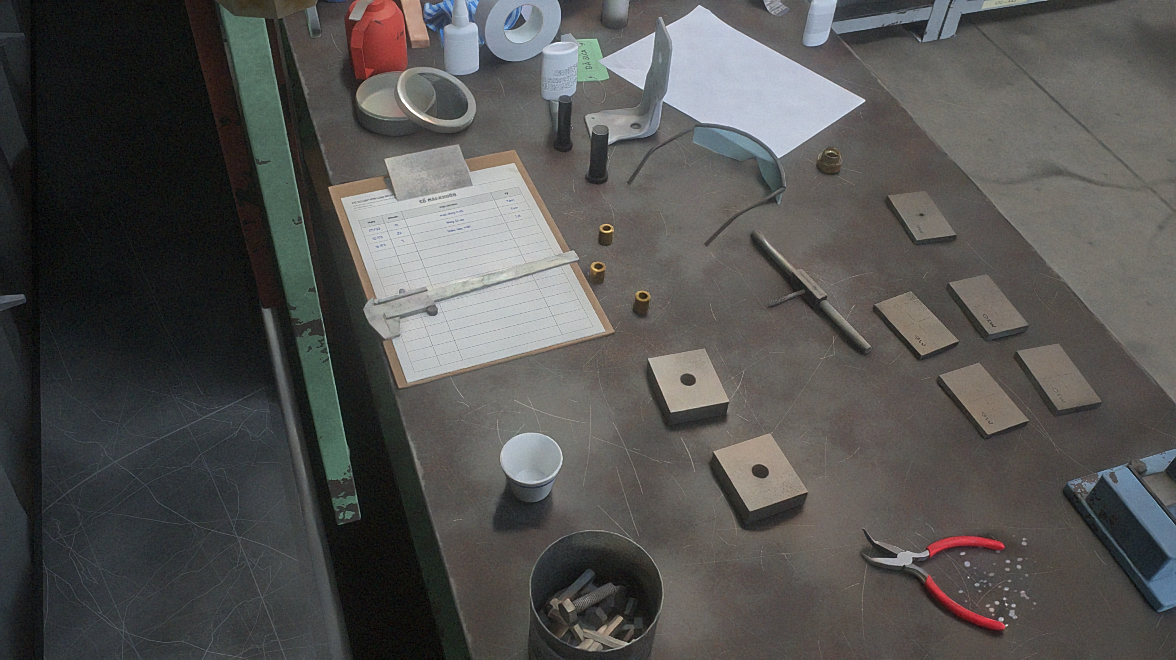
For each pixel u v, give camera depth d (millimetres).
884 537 941
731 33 1496
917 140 1346
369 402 2089
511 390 1034
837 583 907
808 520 949
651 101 1324
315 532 1016
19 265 712
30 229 806
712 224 1216
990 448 1015
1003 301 1139
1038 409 1051
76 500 568
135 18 889
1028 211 2595
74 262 690
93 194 736
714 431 1012
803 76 1431
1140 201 2643
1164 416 1053
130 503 569
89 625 520
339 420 647
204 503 571
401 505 1762
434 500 944
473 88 1375
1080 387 1061
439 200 1213
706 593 894
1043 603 904
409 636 1758
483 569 899
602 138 1210
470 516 934
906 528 948
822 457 998
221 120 585
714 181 1270
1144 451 1022
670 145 1313
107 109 802
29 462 659
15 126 778
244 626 524
